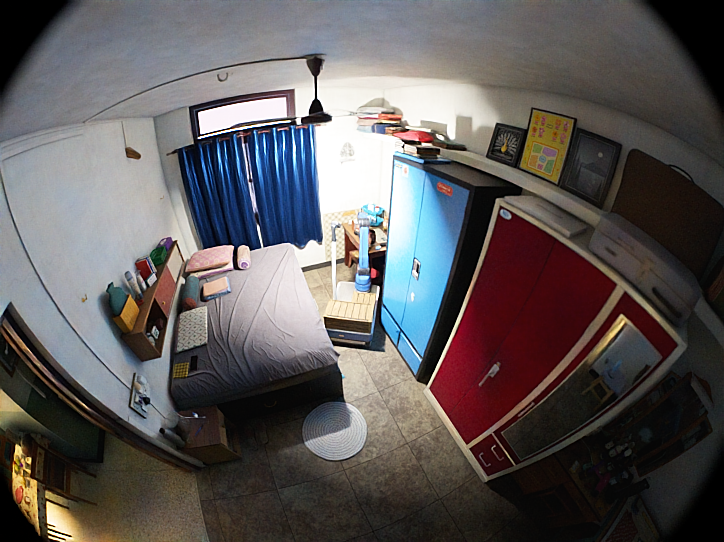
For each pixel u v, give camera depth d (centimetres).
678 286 31.4
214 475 148.4
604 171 80.1
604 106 63.5
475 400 152.5
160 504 108.6
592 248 66.5
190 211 252.3
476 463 156.5
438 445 182.9
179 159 206.3
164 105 135.1
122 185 125.5
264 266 277.6
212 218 264.4
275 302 229.3
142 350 119.9
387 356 264.3
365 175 329.6
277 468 164.4
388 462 173.2
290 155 262.5
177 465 127.5
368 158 315.1
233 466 159.2
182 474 140.4
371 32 65.1
